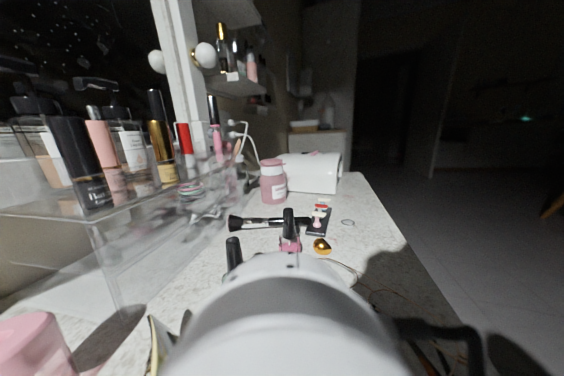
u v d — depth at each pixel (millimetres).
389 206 2170
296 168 493
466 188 2591
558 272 1211
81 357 160
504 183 2700
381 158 4981
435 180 2985
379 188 2770
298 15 1980
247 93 657
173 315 186
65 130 146
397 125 4937
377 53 3656
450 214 1928
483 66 3372
